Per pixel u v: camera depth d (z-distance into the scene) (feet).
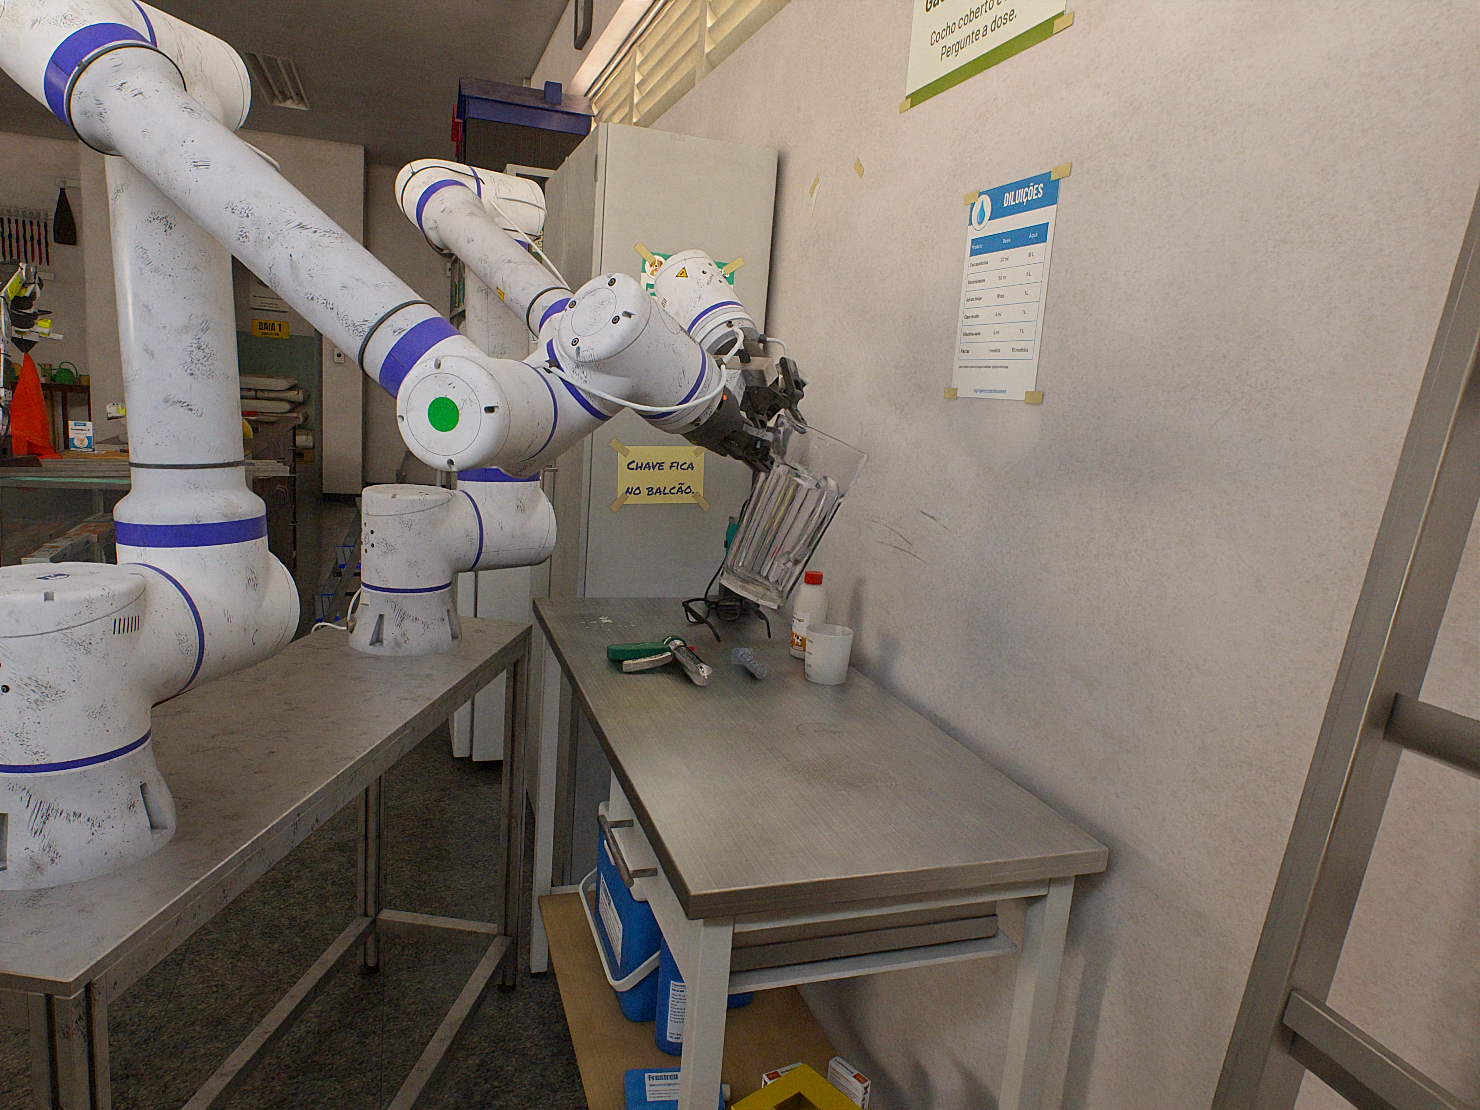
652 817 3.588
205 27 16.973
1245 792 3.175
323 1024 6.446
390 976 6.989
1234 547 3.229
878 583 5.608
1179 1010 3.428
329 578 14.359
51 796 3.071
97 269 24.624
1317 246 2.952
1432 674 2.608
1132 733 3.664
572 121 13.691
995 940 3.858
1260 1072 2.183
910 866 3.372
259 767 4.027
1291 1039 2.192
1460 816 2.535
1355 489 2.824
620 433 7.038
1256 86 3.170
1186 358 3.436
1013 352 4.396
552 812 6.891
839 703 5.019
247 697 4.794
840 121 6.176
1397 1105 1.914
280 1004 5.931
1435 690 2.600
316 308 2.854
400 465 30.381
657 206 6.807
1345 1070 2.019
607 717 4.564
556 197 8.345
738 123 8.050
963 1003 4.720
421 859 8.622
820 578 5.717
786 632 6.333
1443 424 1.994
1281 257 3.072
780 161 7.146
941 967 4.913
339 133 24.735
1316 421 2.947
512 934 6.806
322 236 2.865
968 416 4.745
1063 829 3.756
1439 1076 2.578
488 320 5.900
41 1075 2.700
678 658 5.331
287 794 3.808
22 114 25.467
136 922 2.916
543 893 6.991
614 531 7.167
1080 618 3.950
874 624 5.648
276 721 4.522
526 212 5.941
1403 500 2.051
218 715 4.540
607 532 7.151
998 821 3.781
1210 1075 3.296
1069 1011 3.983
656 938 5.629
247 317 37.322
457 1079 6.052
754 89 7.695
